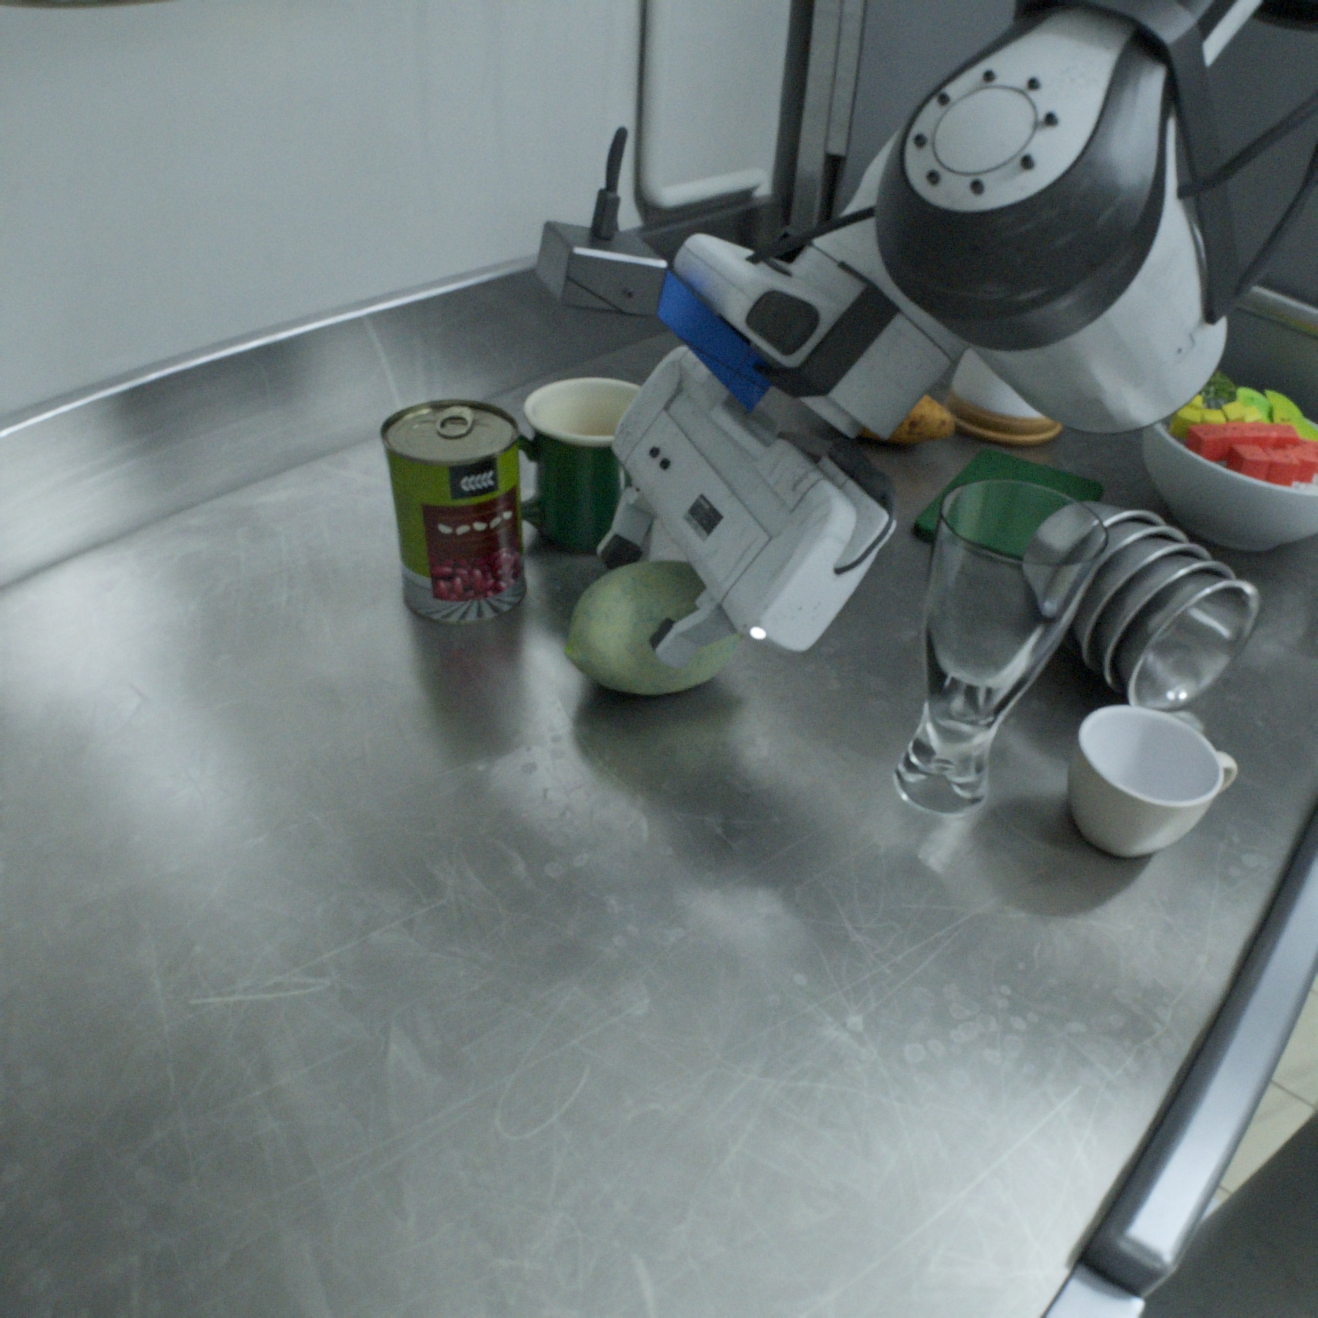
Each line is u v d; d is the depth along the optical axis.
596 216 0.408
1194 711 0.567
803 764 0.516
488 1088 0.372
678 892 0.448
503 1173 0.347
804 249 0.463
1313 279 0.733
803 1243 0.333
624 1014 0.400
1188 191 0.319
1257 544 0.703
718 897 0.447
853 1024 0.402
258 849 0.454
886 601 0.636
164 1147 0.341
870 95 0.915
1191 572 0.532
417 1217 0.332
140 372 0.618
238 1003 0.393
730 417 0.474
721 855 0.466
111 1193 0.323
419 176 0.725
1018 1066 0.390
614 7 0.779
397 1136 0.355
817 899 0.449
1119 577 0.537
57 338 0.579
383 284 0.745
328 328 0.699
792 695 0.559
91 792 0.474
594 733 0.526
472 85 0.720
